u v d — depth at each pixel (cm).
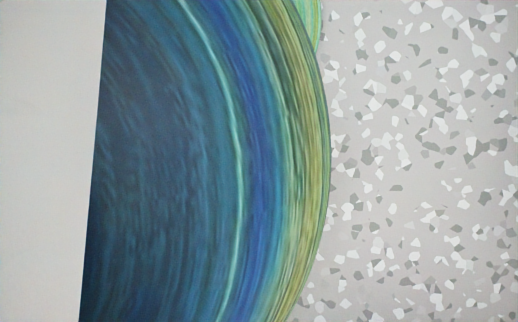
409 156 26.6
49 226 6.6
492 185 26.5
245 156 12.5
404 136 26.5
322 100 14.0
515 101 25.9
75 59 6.9
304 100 13.4
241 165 12.5
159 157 12.0
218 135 12.3
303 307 28.1
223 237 12.6
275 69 12.9
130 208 12.0
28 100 6.0
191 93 12.1
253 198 12.7
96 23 7.5
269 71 12.8
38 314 6.5
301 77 13.4
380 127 26.5
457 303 27.4
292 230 13.3
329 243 27.5
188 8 12.3
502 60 25.7
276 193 12.9
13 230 5.9
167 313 12.6
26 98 5.9
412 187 26.8
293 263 13.6
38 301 6.5
